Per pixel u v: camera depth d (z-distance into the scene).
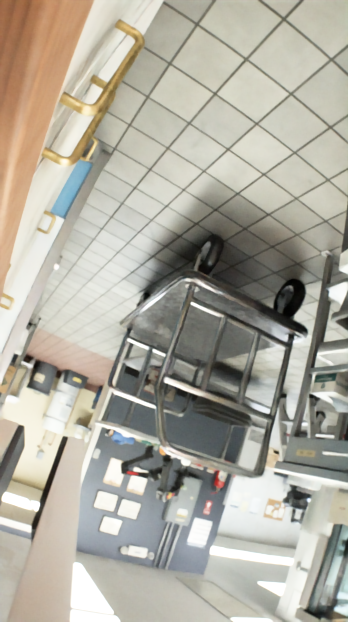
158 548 4.888
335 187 1.226
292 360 2.927
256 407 3.740
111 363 5.373
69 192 1.384
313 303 2.009
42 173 0.434
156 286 2.472
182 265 2.103
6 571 3.044
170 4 0.826
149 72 1.045
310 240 1.538
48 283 3.093
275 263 1.785
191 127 1.200
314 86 0.917
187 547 5.068
